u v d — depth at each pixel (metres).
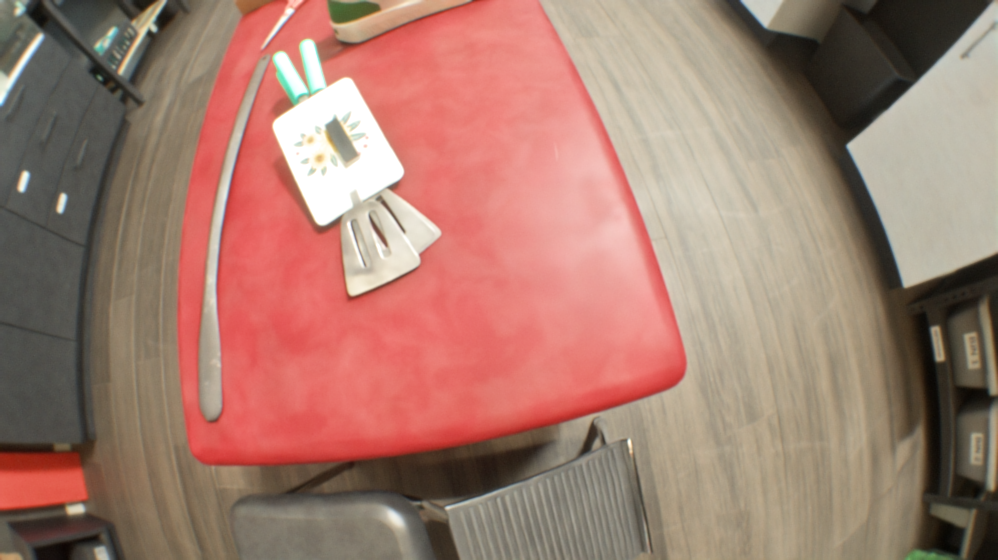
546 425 0.313
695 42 1.001
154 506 0.621
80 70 0.610
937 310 0.581
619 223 0.348
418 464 0.688
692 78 0.948
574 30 1.005
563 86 0.397
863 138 0.692
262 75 0.426
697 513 0.633
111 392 0.715
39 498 0.344
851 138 0.903
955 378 0.504
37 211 0.509
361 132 0.350
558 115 0.384
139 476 0.644
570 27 1.009
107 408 0.699
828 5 0.734
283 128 0.339
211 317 0.326
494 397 0.308
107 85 0.864
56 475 0.475
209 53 1.108
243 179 0.377
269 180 0.374
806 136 0.895
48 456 0.472
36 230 0.508
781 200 0.830
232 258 0.349
